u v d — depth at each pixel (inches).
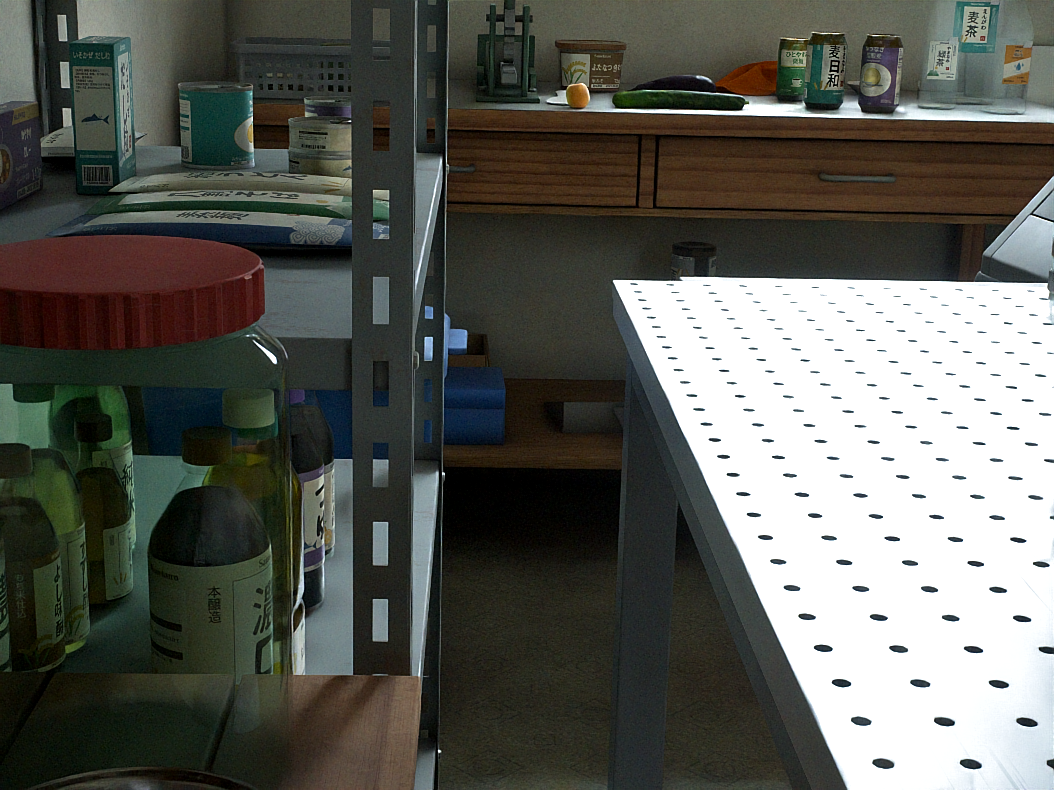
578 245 121.81
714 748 84.93
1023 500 26.53
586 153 99.29
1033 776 17.55
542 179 99.65
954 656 20.51
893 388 33.20
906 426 30.61
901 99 111.46
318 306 39.51
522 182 99.66
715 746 85.15
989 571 23.40
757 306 40.58
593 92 110.19
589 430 109.88
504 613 101.34
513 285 122.50
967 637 21.10
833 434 29.88
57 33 67.72
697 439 29.33
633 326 38.14
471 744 84.60
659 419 33.41
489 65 100.97
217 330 28.65
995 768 17.70
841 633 21.10
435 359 72.08
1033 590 22.74
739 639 26.01
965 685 19.70
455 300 122.69
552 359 124.19
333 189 53.88
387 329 36.19
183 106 62.12
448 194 99.73
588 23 117.33
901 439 29.70
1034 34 118.51
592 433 109.88
